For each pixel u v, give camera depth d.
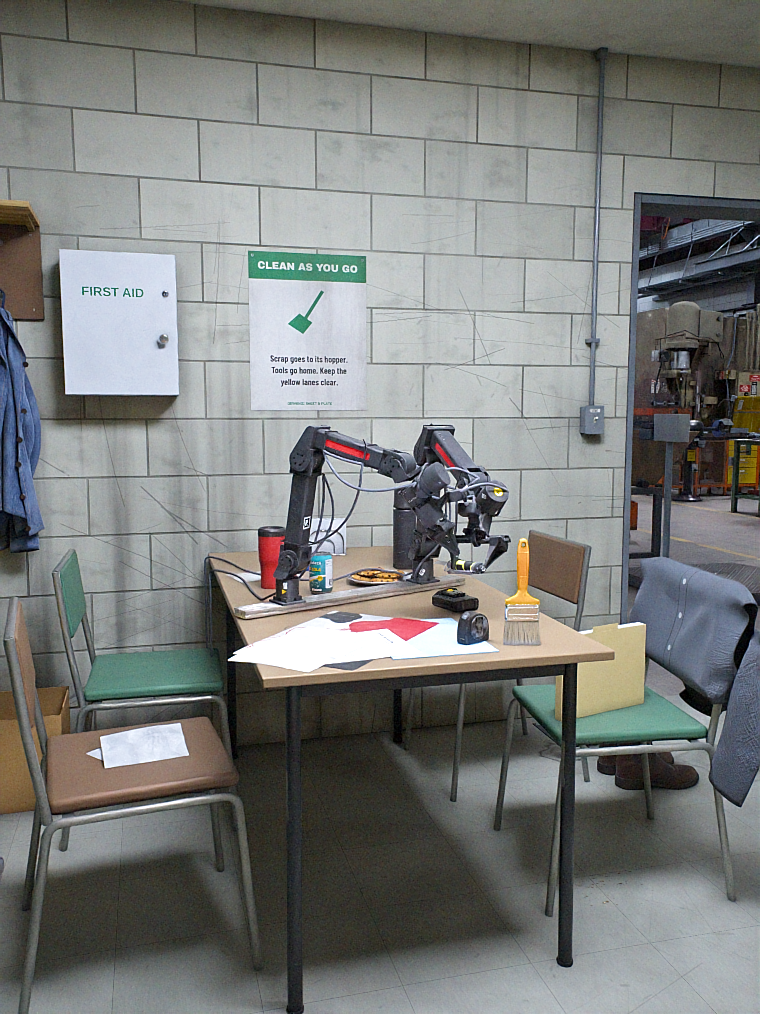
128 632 3.149
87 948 2.086
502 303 3.387
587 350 3.500
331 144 3.156
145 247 3.029
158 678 2.654
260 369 3.171
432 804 2.821
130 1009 1.878
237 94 3.056
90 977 1.982
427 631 2.049
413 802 2.835
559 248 3.424
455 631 2.050
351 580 2.603
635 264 3.508
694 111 3.511
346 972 1.993
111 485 3.081
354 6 3.001
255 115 3.078
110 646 3.138
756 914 2.229
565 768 1.968
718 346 13.752
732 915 2.223
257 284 3.137
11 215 2.764
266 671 1.748
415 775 3.041
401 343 3.299
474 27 3.164
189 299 3.084
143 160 2.999
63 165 2.937
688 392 13.746
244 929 2.155
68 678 3.112
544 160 3.370
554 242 3.416
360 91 3.163
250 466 3.200
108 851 2.532
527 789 2.933
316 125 3.136
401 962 2.028
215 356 3.127
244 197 3.097
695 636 2.324
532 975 1.985
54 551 3.055
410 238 3.266
